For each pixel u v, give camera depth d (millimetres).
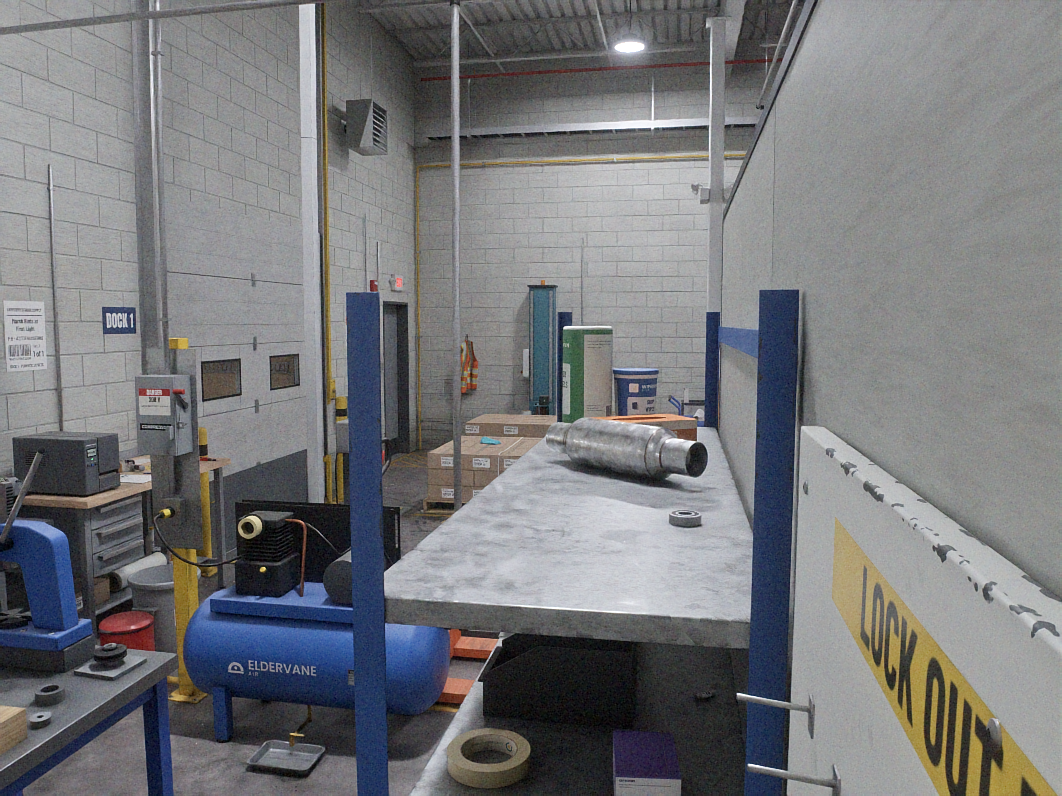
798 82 803
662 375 10856
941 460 352
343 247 8924
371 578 844
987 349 301
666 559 982
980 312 308
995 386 292
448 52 10865
